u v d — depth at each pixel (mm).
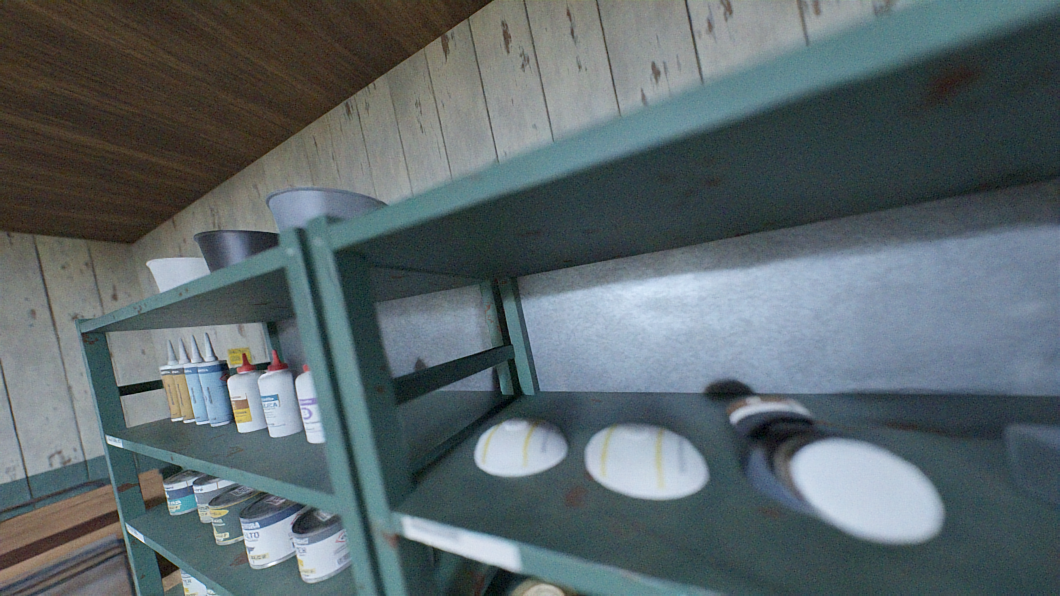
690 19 469
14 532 1188
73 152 891
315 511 531
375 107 770
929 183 291
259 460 438
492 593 651
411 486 304
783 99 131
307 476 368
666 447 280
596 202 233
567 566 202
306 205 465
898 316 397
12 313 1307
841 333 423
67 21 553
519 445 330
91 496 1363
